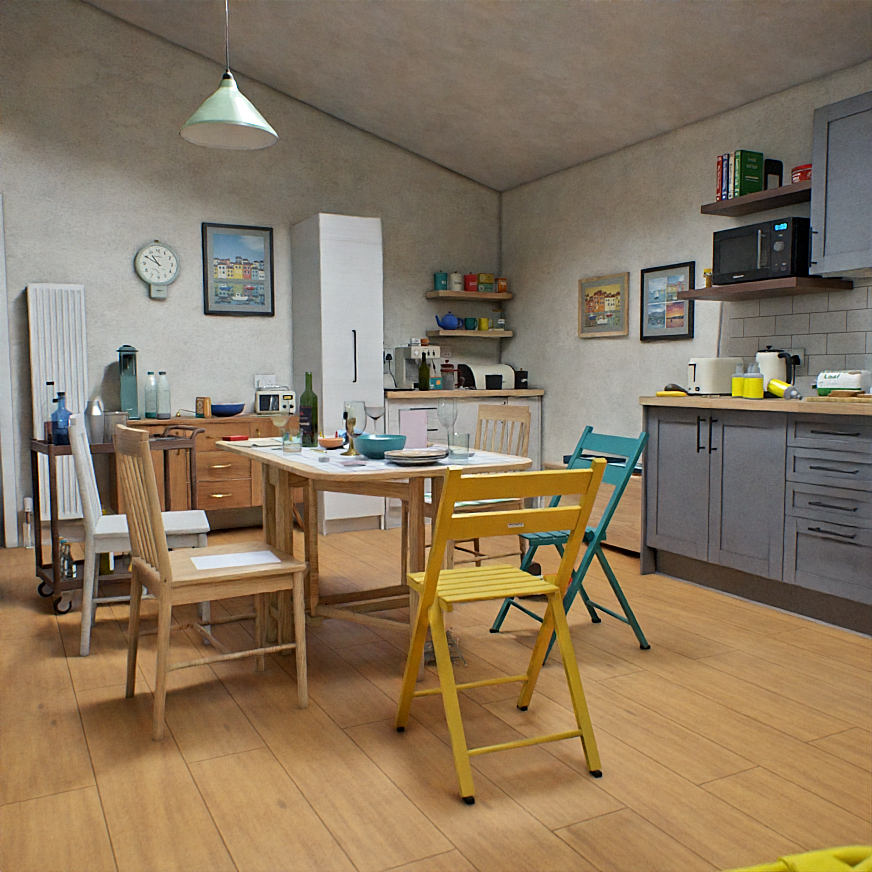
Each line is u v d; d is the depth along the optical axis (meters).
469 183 6.302
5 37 4.846
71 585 3.625
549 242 5.893
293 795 2.068
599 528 3.020
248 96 5.505
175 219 5.348
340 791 2.087
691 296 4.183
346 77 5.141
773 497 3.554
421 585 2.331
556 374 5.884
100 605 3.772
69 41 5.000
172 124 5.300
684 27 3.806
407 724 2.482
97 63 5.078
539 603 3.770
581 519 2.216
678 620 3.503
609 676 2.864
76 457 3.036
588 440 3.379
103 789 2.103
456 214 6.269
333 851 1.826
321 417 5.305
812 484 3.382
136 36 5.168
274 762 2.244
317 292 5.275
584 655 3.077
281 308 5.706
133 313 5.271
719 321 4.478
